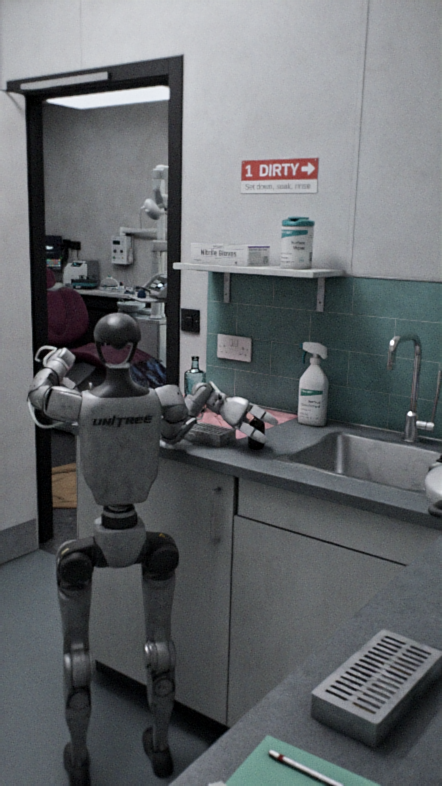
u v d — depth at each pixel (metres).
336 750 0.871
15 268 3.136
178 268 2.441
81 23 2.802
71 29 2.837
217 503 2.011
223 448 2.075
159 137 6.618
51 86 2.907
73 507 4.017
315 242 2.365
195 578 2.107
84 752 2.024
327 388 2.323
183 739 2.220
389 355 1.975
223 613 2.065
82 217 7.358
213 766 0.840
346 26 2.187
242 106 2.443
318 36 2.244
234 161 2.497
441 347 2.168
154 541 1.940
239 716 2.093
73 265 7.205
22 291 3.184
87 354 5.234
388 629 1.143
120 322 1.757
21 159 3.076
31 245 3.249
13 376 3.216
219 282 2.608
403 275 2.209
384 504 1.687
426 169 2.116
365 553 1.768
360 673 1.024
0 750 2.151
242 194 2.499
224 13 2.426
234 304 2.585
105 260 7.267
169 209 2.683
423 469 2.117
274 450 2.069
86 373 5.306
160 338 5.581
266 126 2.402
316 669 1.033
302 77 2.298
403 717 0.935
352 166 2.248
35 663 2.585
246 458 1.989
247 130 2.447
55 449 5.083
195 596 2.118
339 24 2.199
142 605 2.258
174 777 2.064
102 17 2.736
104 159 7.055
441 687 0.999
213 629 2.098
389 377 2.282
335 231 2.317
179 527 2.111
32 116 3.136
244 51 2.404
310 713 0.937
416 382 2.154
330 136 2.275
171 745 2.192
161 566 1.947
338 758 0.858
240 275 2.550
